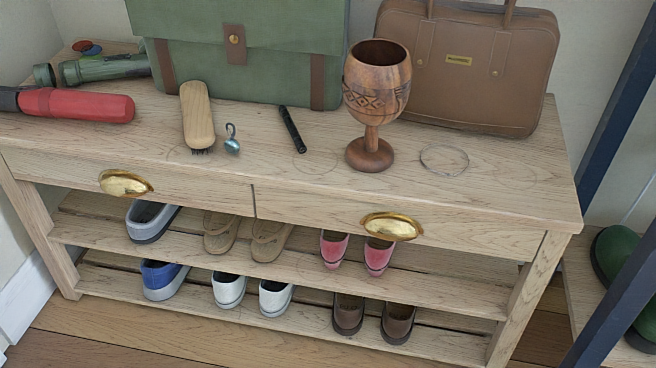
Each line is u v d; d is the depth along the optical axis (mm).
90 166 886
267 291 1090
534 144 877
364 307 1135
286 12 809
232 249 1049
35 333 1149
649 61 862
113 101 866
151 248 1046
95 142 858
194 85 916
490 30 770
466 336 1115
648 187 1104
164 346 1133
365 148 819
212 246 1028
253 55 881
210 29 851
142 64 985
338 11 794
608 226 1197
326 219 857
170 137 872
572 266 1078
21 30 1029
